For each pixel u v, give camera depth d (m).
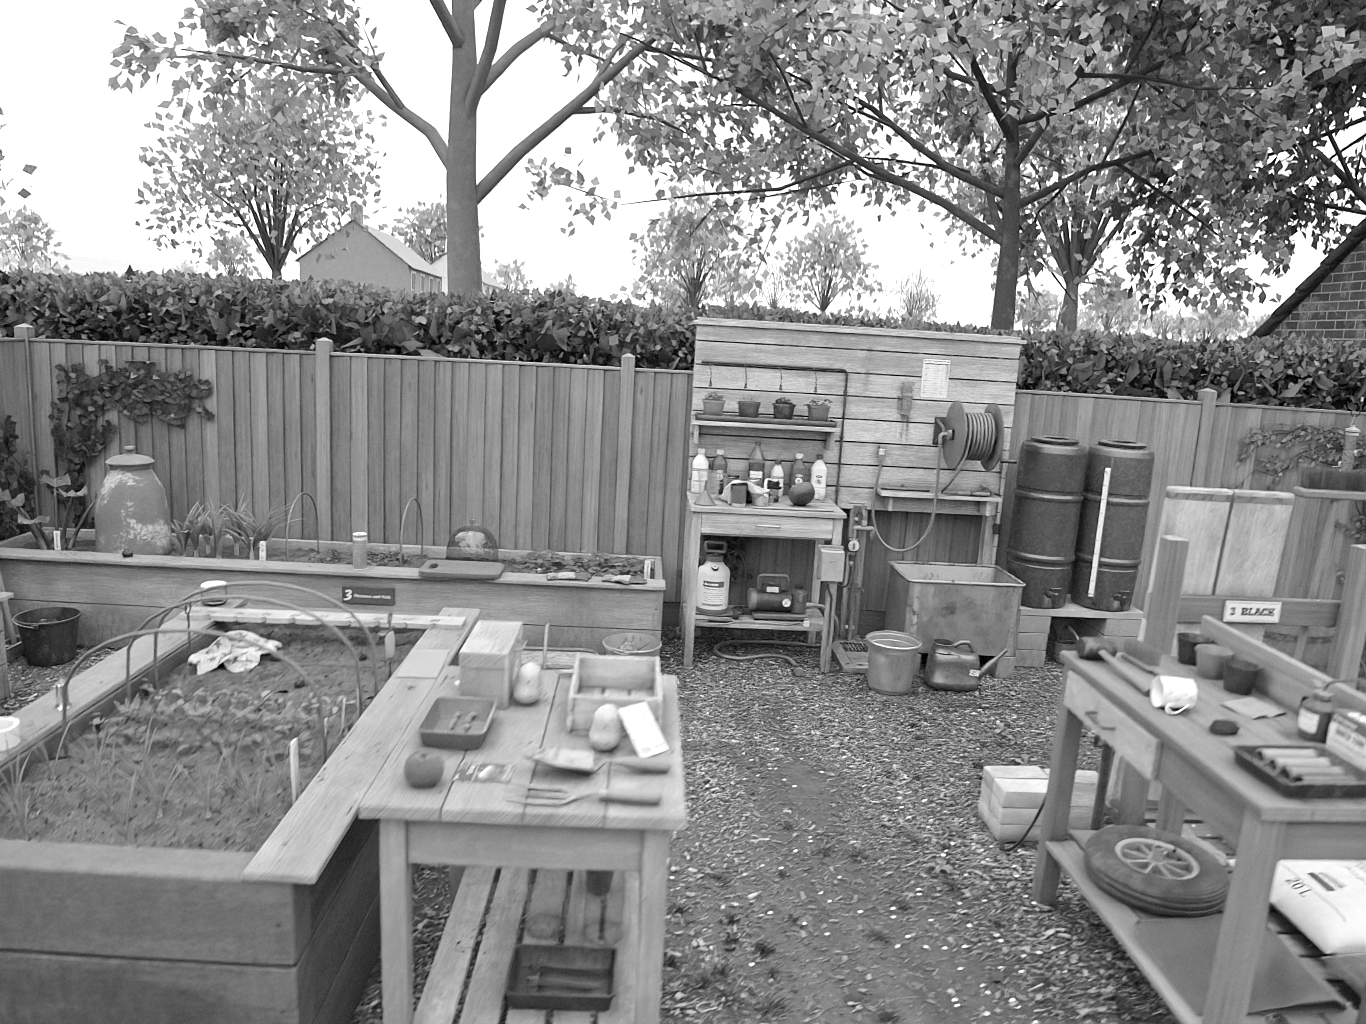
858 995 2.443
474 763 1.916
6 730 2.198
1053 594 4.986
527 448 5.327
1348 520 5.586
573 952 2.100
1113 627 5.135
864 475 5.234
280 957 1.830
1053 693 4.775
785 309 5.776
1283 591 5.646
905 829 3.343
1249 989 1.947
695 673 4.773
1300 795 1.900
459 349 5.445
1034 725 4.345
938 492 5.191
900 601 5.007
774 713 4.338
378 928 2.459
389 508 5.364
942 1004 2.423
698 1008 2.363
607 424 5.319
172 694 2.792
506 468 5.347
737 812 3.401
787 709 4.370
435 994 1.987
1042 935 2.751
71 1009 1.837
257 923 1.815
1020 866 3.114
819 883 2.966
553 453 5.341
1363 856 1.922
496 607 4.672
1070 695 2.725
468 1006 1.957
